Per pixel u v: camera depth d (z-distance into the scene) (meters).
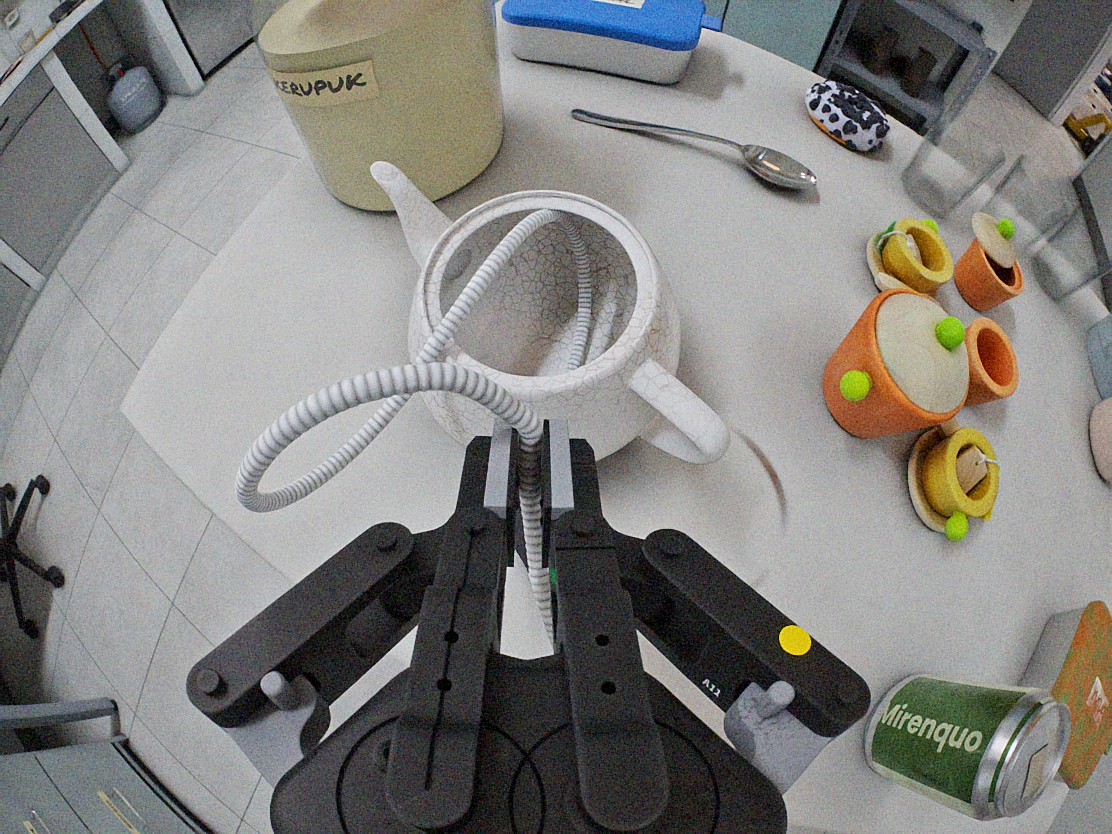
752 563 0.236
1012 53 1.618
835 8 0.854
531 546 0.147
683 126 0.331
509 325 0.266
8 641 0.707
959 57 0.938
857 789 0.191
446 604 0.080
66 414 0.978
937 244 0.263
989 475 0.216
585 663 0.072
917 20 0.934
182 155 1.298
